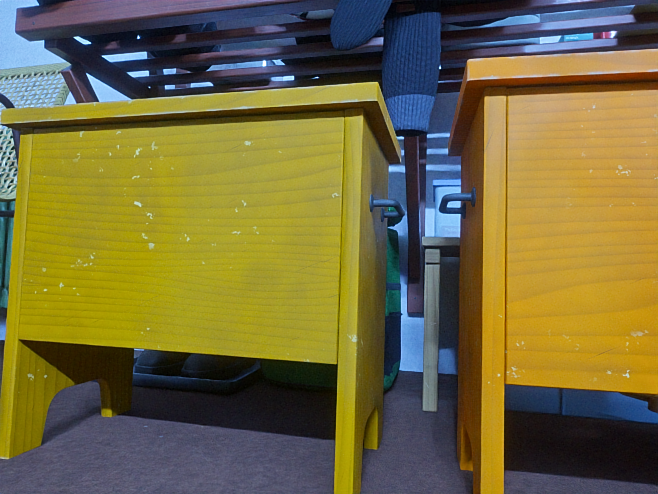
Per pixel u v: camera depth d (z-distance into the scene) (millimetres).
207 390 944
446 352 1240
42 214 601
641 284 408
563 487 557
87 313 574
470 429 502
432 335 870
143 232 563
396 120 781
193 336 537
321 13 920
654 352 402
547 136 430
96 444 647
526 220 429
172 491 515
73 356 688
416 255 1167
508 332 425
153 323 551
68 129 601
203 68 1207
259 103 520
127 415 783
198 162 551
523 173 432
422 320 1261
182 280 545
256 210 529
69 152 598
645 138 415
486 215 435
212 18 868
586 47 999
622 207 415
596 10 1213
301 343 505
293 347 507
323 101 502
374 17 738
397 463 614
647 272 407
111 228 574
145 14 874
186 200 552
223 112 538
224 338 527
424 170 1262
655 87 417
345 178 506
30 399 618
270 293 518
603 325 411
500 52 1040
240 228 532
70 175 595
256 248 526
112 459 598
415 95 772
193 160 553
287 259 516
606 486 564
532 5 857
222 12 847
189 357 1028
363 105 503
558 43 1013
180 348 540
